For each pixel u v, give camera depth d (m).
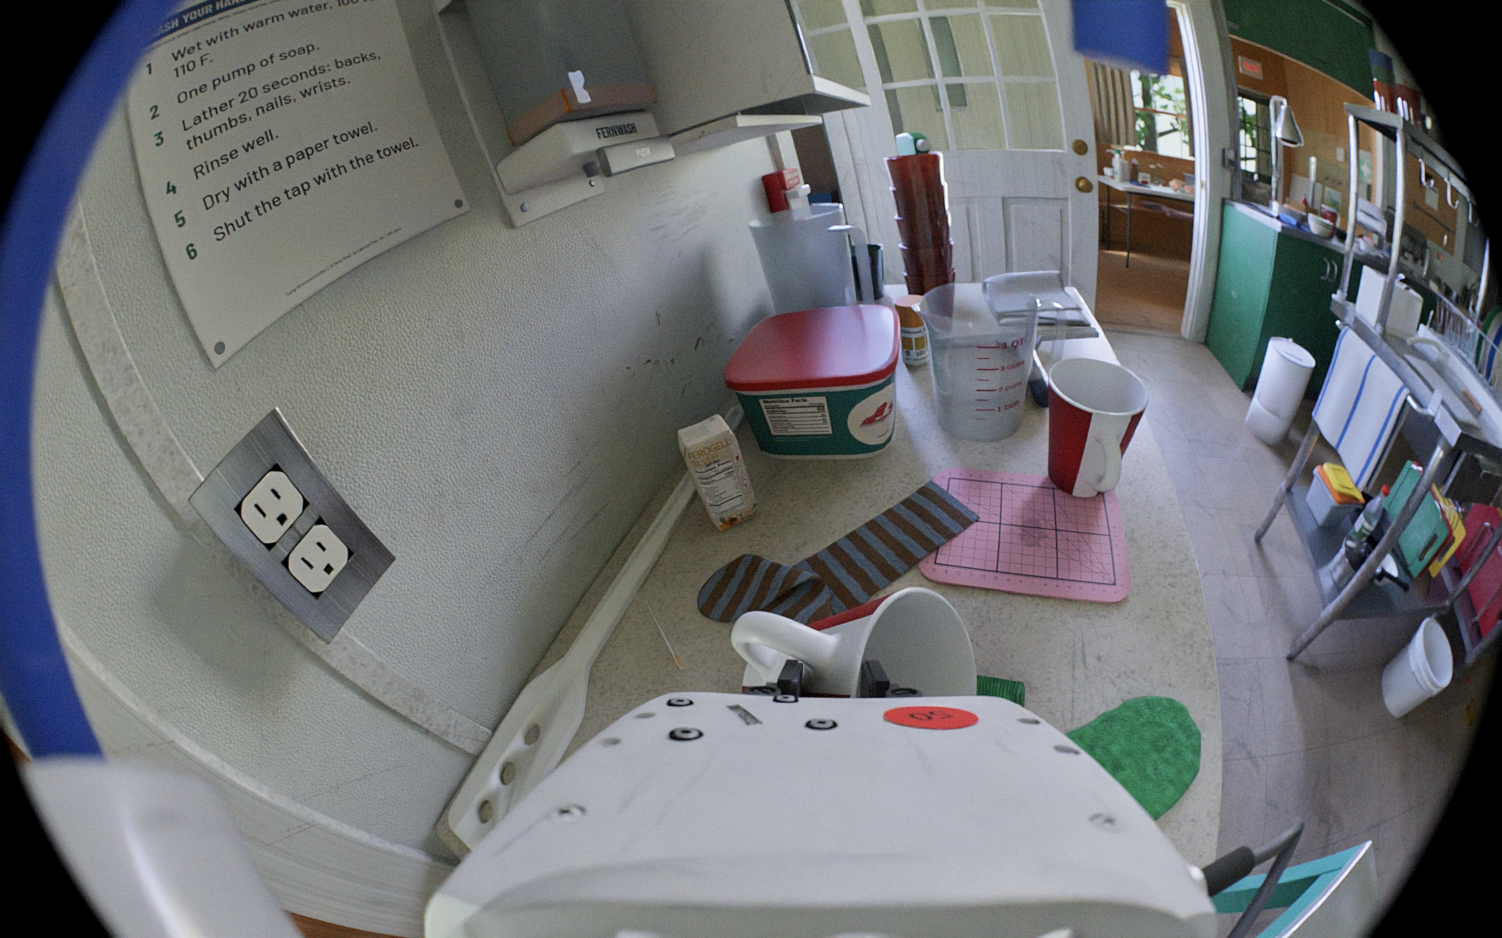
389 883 0.172
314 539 0.163
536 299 0.333
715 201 0.552
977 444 0.414
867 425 0.413
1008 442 0.403
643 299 0.453
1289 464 0.907
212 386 0.123
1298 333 0.887
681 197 0.486
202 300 0.105
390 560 0.207
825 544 0.377
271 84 0.088
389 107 0.172
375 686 0.218
